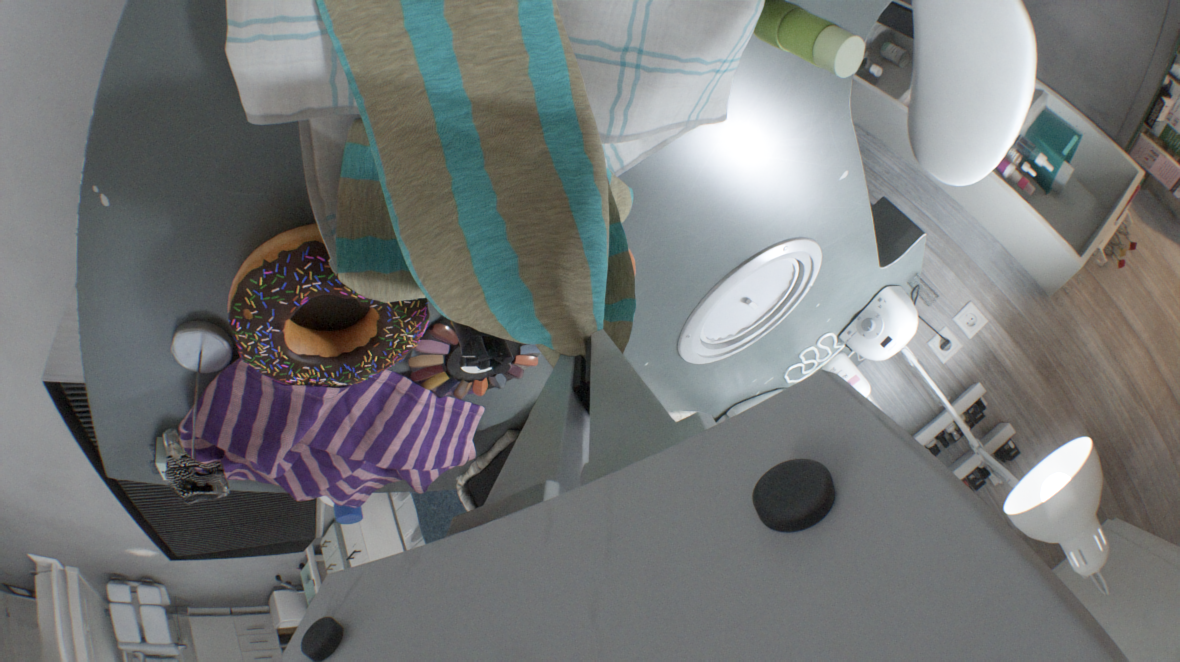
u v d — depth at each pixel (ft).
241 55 0.304
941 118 1.352
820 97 0.814
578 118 0.497
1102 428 2.118
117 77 0.229
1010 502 1.545
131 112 0.272
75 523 3.201
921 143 1.559
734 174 0.903
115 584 4.479
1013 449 2.516
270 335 0.531
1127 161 1.615
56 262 1.585
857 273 1.780
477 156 0.482
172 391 0.590
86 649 2.746
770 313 1.657
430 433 1.009
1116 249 2.175
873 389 3.672
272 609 8.901
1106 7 0.929
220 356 0.591
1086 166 2.198
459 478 1.472
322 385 0.678
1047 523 1.159
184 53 0.275
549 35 0.423
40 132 0.963
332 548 6.710
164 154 0.340
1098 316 2.294
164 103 0.298
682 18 0.487
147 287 0.437
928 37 1.097
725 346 1.653
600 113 0.542
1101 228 1.867
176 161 0.358
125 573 4.924
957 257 3.326
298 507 3.998
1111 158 1.800
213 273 0.502
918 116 1.479
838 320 2.197
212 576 6.848
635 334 1.254
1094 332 2.311
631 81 0.520
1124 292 2.099
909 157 3.629
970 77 1.051
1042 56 1.926
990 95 1.021
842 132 0.944
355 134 0.448
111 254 0.362
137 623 4.565
